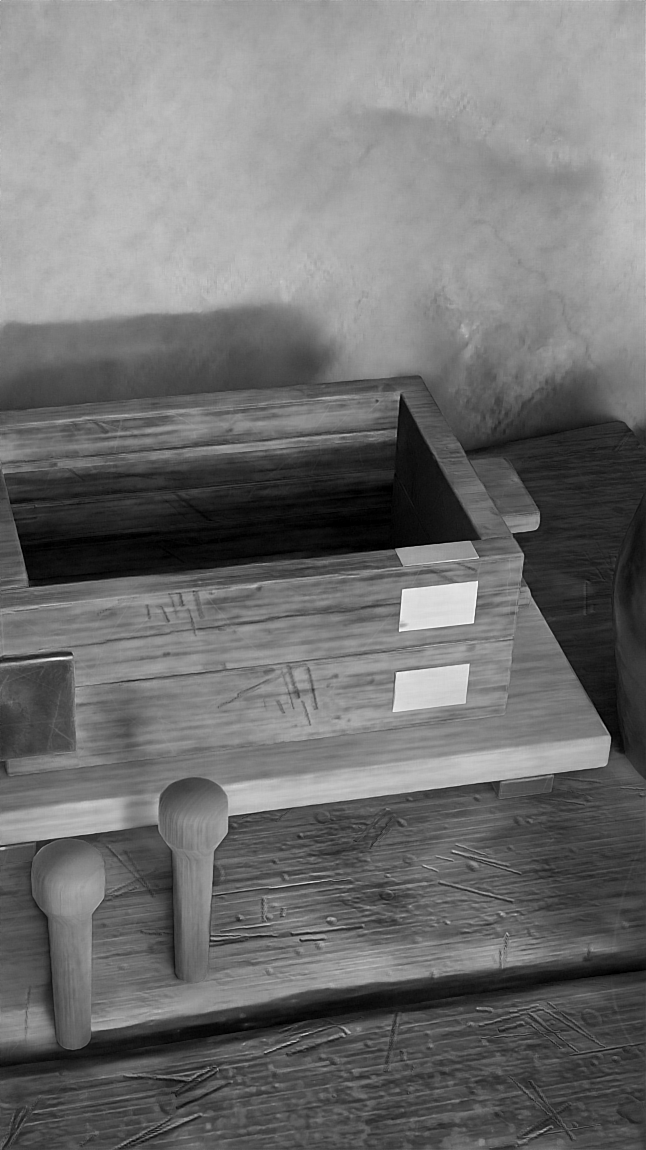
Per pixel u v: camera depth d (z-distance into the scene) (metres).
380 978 0.674
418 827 0.727
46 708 0.688
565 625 0.828
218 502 0.799
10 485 0.773
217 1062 0.636
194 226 0.871
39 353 0.886
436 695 0.730
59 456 0.771
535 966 0.683
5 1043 0.645
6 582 0.679
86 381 0.899
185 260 0.878
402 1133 0.616
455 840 0.722
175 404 0.776
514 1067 0.639
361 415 0.793
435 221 0.896
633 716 0.737
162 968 0.667
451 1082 0.633
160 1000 0.659
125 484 0.785
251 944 0.677
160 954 0.672
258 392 0.786
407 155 0.876
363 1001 0.673
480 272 0.916
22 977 0.661
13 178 0.840
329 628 0.702
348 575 0.692
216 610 0.687
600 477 0.920
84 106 0.830
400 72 0.854
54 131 0.833
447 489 0.743
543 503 0.900
